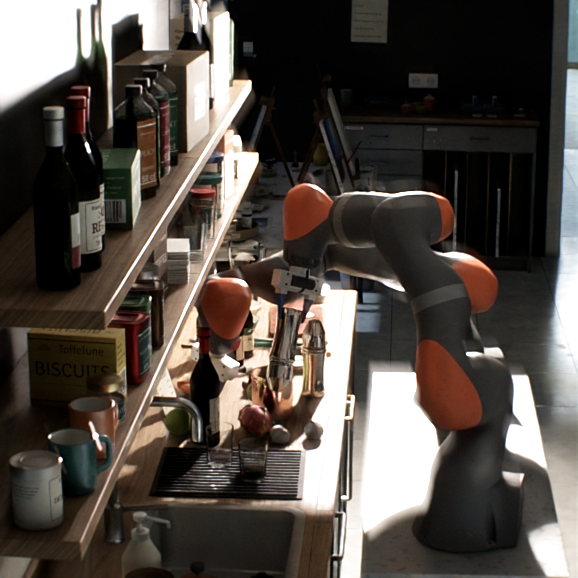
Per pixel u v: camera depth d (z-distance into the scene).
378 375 4.746
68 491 2.423
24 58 3.046
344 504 5.465
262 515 3.540
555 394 6.960
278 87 9.113
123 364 2.816
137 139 3.132
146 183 3.174
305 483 3.690
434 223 3.593
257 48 9.057
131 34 4.290
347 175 7.149
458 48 8.978
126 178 2.917
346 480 5.439
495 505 3.566
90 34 3.708
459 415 3.468
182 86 3.623
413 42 8.986
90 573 3.215
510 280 8.773
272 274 4.017
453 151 8.758
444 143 8.730
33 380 2.810
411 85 9.049
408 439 4.237
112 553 3.310
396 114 8.783
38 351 2.792
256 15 9.002
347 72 9.062
